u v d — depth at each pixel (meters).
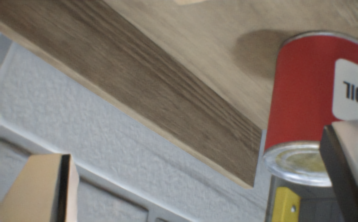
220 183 0.546
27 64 0.374
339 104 0.361
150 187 0.461
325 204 0.613
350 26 0.381
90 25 0.407
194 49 0.465
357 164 0.091
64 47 0.383
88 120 0.415
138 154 0.455
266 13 0.392
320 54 0.384
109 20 0.425
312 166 0.393
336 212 0.596
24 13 0.357
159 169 0.474
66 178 0.096
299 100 0.372
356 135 0.099
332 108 0.359
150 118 0.448
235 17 0.406
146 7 0.420
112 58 0.422
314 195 0.729
